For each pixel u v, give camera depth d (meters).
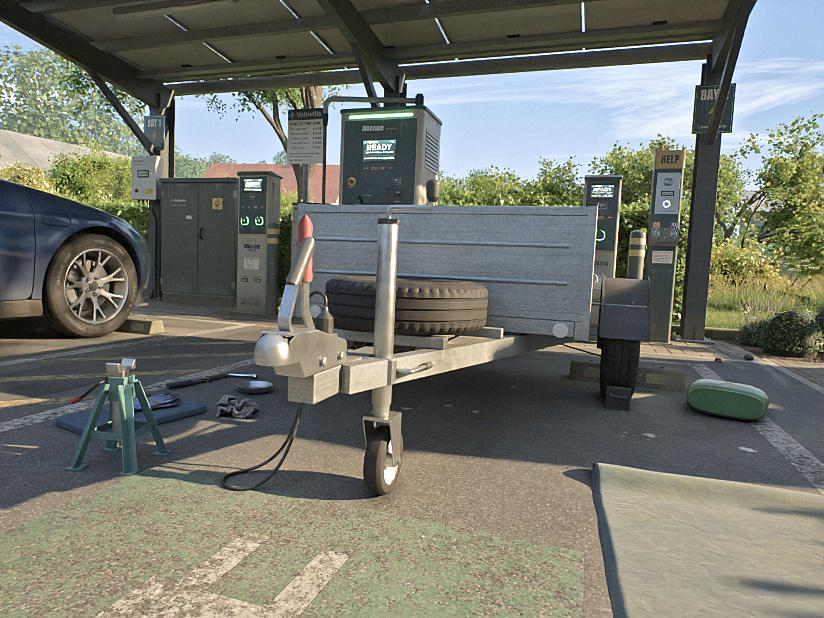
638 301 2.245
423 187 4.860
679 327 5.073
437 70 5.612
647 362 3.536
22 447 1.565
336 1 4.163
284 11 4.871
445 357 1.456
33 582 0.936
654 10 4.448
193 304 6.210
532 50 4.992
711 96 4.564
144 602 0.894
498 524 1.223
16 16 4.808
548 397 2.453
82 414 1.820
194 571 0.988
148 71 5.982
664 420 2.152
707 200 4.629
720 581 1.029
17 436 1.654
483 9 4.375
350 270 1.985
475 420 2.038
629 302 2.251
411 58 5.339
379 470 1.279
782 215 15.405
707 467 1.645
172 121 6.619
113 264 3.712
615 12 4.516
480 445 1.756
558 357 3.582
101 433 1.440
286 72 6.129
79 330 3.439
